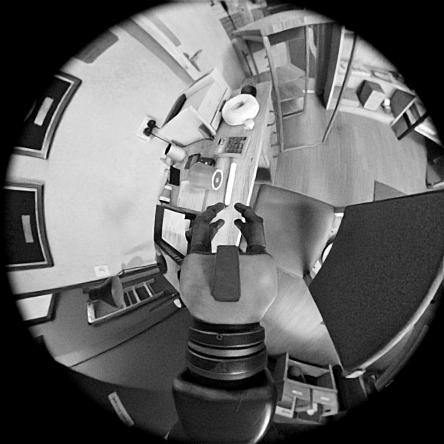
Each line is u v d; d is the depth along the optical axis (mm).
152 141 444
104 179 297
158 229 577
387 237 80
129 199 451
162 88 294
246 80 222
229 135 354
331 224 363
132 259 526
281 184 898
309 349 560
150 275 1664
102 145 226
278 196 494
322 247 384
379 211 112
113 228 396
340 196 612
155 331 662
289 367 531
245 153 320
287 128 813
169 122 302
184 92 293
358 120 355
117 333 421
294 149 803
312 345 559
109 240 380
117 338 375
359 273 130
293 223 460
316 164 709
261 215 538
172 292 1493
